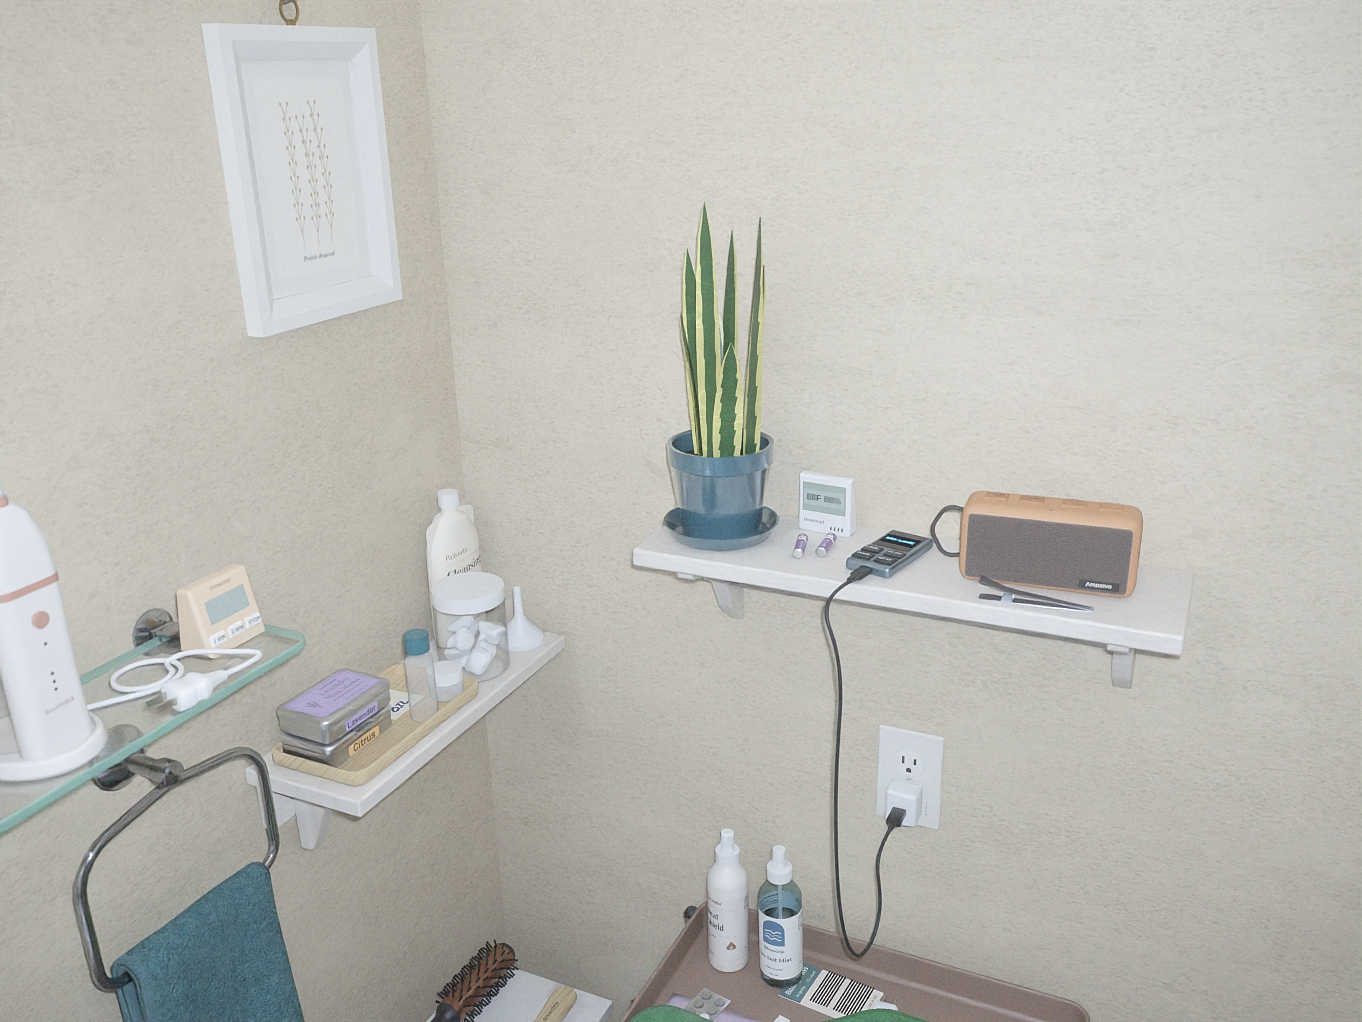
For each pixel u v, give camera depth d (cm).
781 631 128.0
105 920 100.6
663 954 151.6
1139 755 115.1
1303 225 94.5
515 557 140.5
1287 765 109.2
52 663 79.3
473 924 155.3
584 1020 140.9
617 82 115.4
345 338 118.3
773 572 109.3
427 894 144.6
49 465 90.2
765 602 127.7
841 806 132.2
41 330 88.1
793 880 138.6
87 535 94.0
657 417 125.9
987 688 119.7
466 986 140.7
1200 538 105.9
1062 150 100.3
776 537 117.1
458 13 120.3
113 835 92.4
